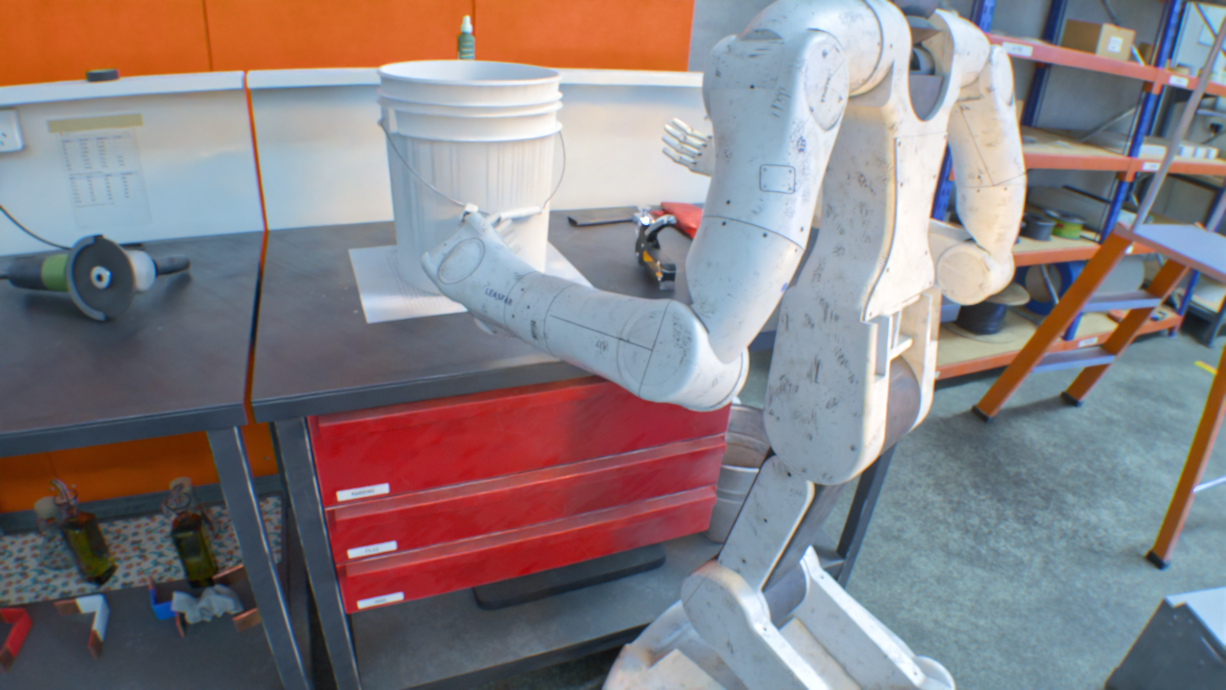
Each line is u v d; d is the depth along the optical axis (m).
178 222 1.323
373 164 1.425
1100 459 2.408
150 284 1.059
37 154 1.160
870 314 0.761
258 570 1.004
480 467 1.075
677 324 0.569
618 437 1.156
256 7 1.404
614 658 1.577
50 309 1.025
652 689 1.095
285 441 0.925
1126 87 3.281
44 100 1.082
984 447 2.448
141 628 1.292
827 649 1.149
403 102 1.025
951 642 1.649
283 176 1.365
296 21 1.449
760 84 0.565
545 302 0.686
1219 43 1.615
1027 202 3.360
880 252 0.761
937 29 0.688
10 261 1.186
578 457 1.143
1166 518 1.869
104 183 1.233
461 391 0.961
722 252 0.556
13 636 1.180
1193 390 2.955
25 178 1.169
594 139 1.587
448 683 1.297
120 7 1.297
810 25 0.565
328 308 1.094
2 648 1.188
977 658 1.603
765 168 0.548
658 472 1.232
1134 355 3.258
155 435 0.817
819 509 0.973
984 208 0.876
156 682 1.188
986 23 1.987
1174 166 2.760
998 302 2.836
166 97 1.212
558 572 1.505
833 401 0.814
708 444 1.222
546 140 1.120
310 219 1.426
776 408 0.883
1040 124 3.140
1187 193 3.998
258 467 1.917
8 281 1.107
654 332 0.583
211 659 1.253
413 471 1.031
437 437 1.019
